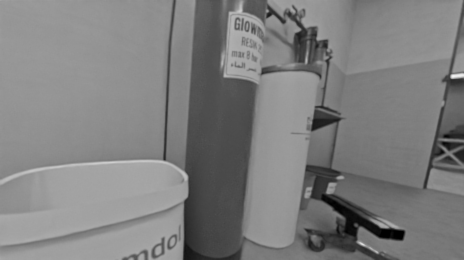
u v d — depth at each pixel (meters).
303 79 0.619
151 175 0.425
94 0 0.497
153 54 0.629
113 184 0.391
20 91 0.428
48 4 0.437
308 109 0.644
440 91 1.619
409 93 1.786
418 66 1.731
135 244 0.226
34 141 0.458
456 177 2.382
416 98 1.746
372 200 1.319
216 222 0.479
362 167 2.114
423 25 1.698
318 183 1.237
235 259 0.519
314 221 0.953
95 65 0.521
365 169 2.091
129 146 0.620
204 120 0.466
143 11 0.586
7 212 0.241
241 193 0.491
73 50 0.483
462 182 2.101
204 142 0.470
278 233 0.694
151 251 0.242
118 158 0.602
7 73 0.410
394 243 0.793
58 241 0.179
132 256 0.225
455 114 5.484
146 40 0.606
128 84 0.589
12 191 0.251
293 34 1.249
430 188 1.747
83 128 0.524
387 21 1.913
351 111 2.201
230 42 0.422
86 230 0.192
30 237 0.163
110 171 0.384
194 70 0.495
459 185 1.943
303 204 1.077
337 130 2.191
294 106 0.630
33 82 0.441
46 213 0.168
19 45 0.416
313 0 1.380
